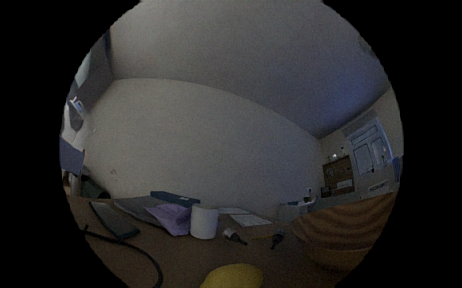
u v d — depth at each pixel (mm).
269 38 590
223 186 886
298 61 751
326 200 397
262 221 369
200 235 180
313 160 1674
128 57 484
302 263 54
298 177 1292
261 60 900
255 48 758
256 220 391
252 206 895
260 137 1293
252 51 804
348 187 1019
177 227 179
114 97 667
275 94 1362
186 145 911
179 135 921
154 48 591
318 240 88
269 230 262
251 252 132
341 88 733
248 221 376
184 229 182
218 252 129
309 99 1244
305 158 1555
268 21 373
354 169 987
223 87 1379
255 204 914
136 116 785
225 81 1276
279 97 1397
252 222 360
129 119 733
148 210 195
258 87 1308
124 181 525
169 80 1163
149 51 600
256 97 1491
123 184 509
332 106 1145
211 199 801
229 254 125
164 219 184
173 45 656
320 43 350
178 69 1037
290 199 1086
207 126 1076
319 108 1325
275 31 478
